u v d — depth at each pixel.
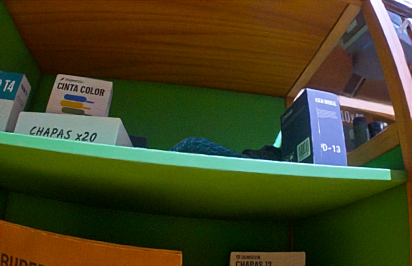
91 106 0.539
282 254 0.517
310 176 0.349
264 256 0.520
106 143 0.448
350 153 0.551
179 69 0.884
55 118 0.463
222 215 0.711
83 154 0.331
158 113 0.916
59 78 0.543
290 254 0.515
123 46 0.792
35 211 0.751
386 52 0.439
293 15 0.634
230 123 0.927
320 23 0.644
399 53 0.426
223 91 0.971
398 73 0.406
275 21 0.661
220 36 0.733
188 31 0.724
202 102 0.947
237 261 0.521
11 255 0.350
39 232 0.369
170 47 0.789
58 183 0.518
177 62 0.852
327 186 0.391
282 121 0.514
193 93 0.957
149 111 0.915
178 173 0.365
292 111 0.477
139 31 0.732
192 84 0.958
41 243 0.363
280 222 0.816
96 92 0.553
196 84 0.957
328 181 0.365
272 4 0.612
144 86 0.949
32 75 0.860
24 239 0.362
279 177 0.355
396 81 0.411
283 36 0.707
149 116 0.909
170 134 0.892
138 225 0.775
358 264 0.457
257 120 0.941
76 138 0.450
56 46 0.791
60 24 0.702
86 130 0.456
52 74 0.935
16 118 0.509
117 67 0.889
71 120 0.462
